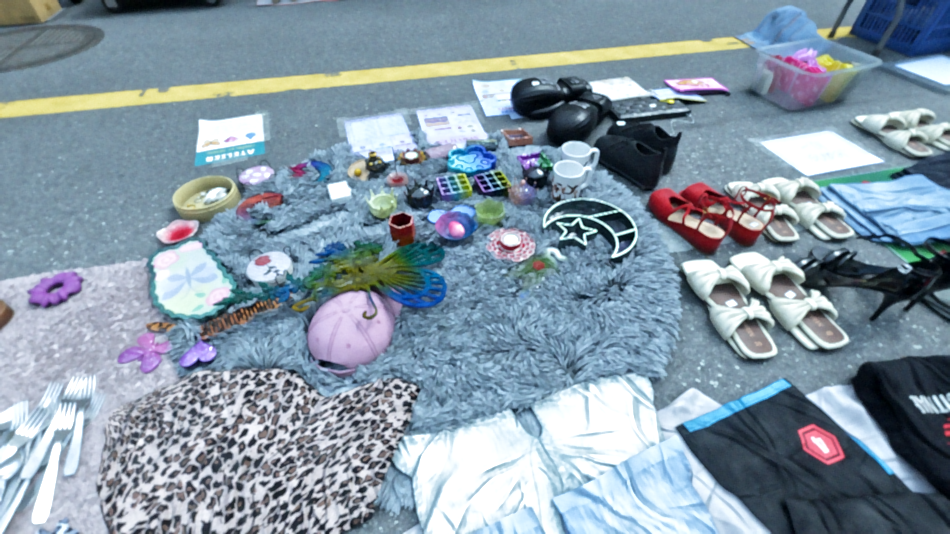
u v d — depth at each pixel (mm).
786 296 956
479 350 852
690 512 663
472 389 798
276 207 1170
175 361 863
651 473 698
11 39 2179
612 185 1246
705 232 1061
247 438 733
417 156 1341
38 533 644
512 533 637
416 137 1448
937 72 1816
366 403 781
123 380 831
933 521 635
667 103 1613
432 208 1198
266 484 677
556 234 1075
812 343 884
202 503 671
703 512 667
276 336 876
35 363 858
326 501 667
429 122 1564
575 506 664
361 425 751
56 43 2142
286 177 1262
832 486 693
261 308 955
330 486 679
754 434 752
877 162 1371
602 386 806
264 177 1273
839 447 737
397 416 756
